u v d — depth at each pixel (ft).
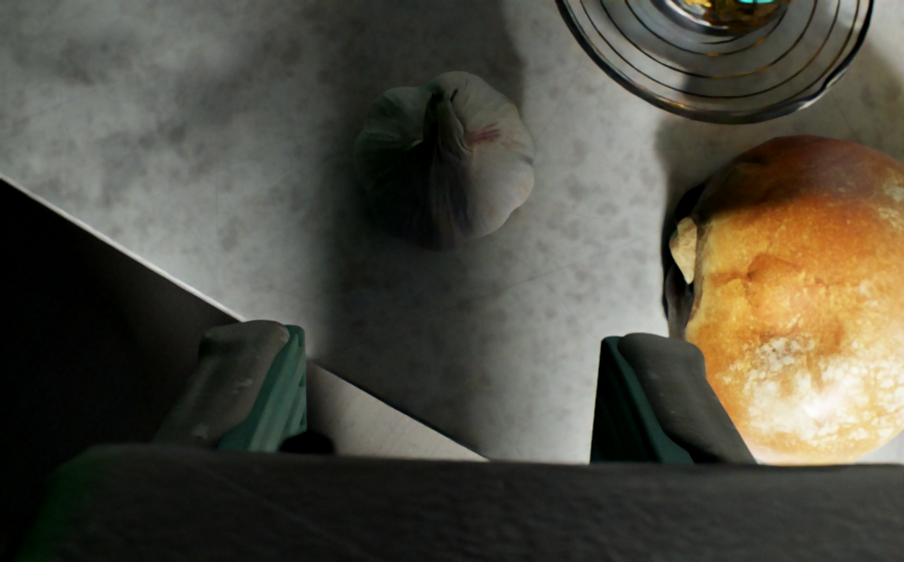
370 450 4.295
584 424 1.121
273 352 0.446
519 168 1.009
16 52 1.089
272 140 1.105
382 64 1.112
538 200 1.120
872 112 1.143
